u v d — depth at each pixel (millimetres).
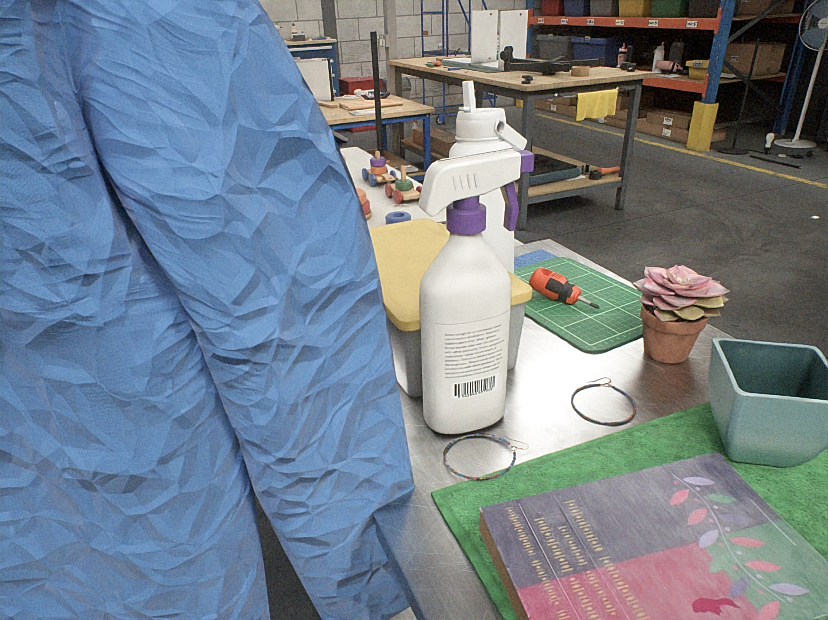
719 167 4606
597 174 3685
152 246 294
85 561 354
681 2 5114
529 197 3456
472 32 3917
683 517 433
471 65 4019
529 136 3261
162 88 276
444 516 471
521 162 471
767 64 5252
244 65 299
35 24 246
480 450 543
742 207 3753
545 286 780
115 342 294
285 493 407
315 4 6068
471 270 488
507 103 7497
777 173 4401
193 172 289
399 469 484
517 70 3370
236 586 411
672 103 6819
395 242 744
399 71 4637
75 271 273
